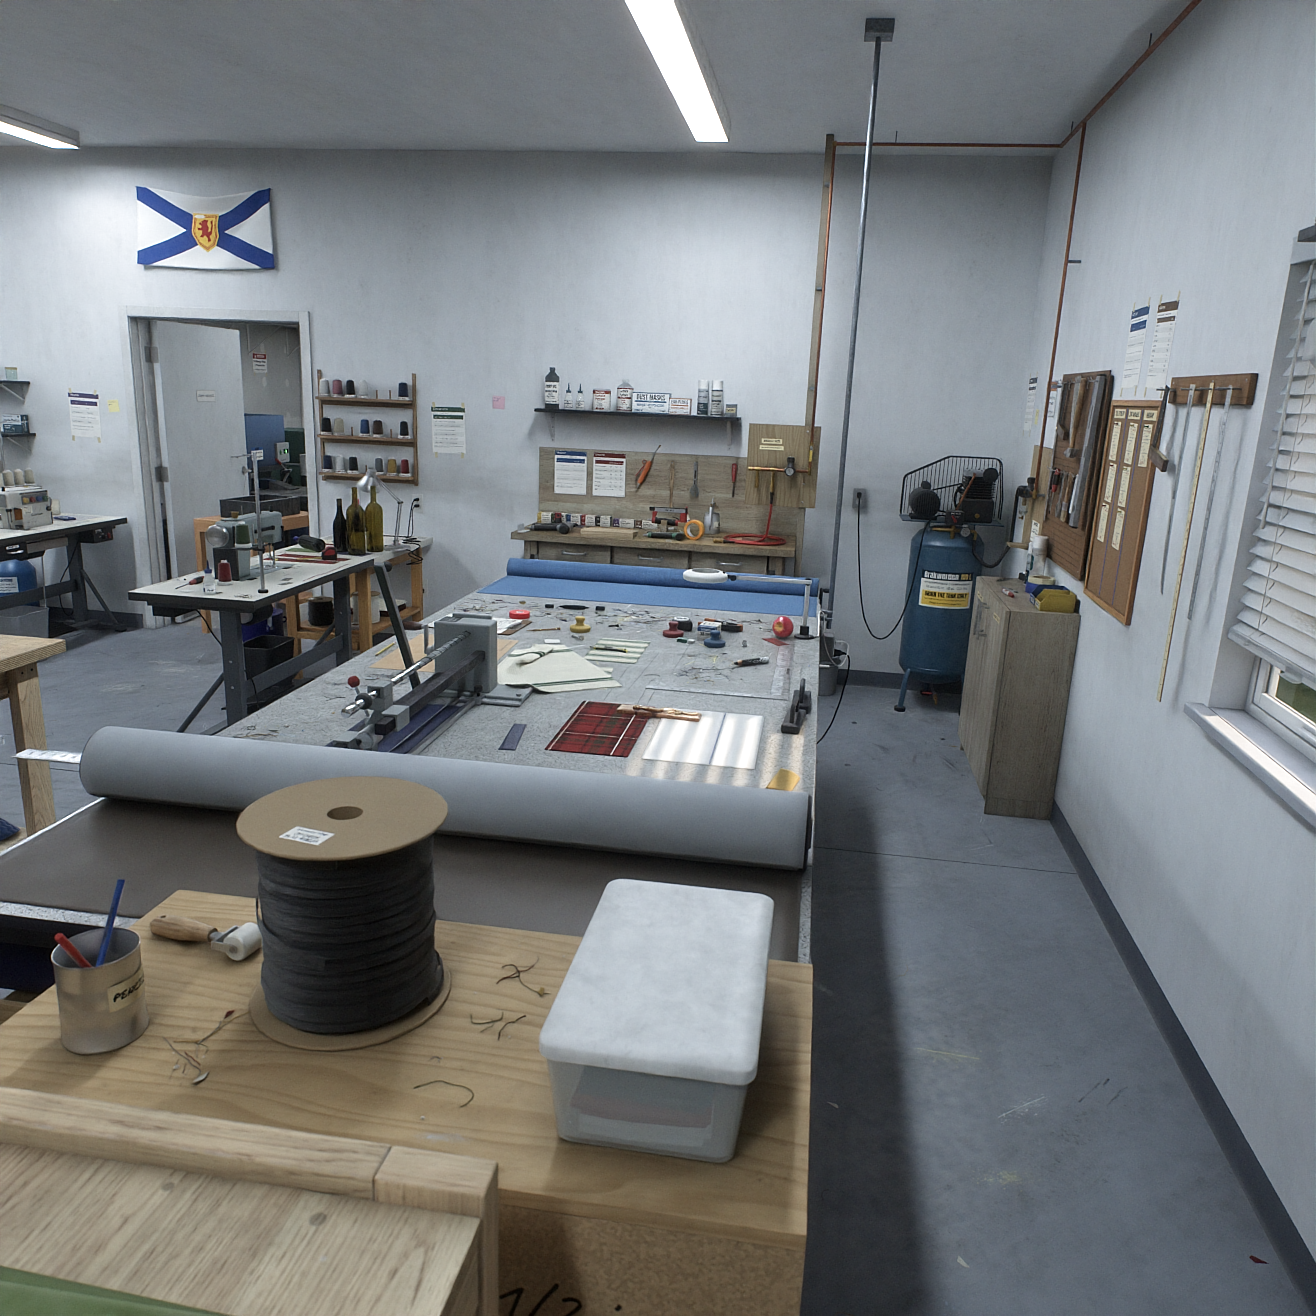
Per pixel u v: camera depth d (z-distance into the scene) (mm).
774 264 5752
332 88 4710
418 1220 771
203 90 4836
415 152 5898
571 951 1336
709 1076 934
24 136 5564
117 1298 694
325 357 6280
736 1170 972
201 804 1924
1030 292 5588
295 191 6057
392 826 1139
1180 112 3395
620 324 5962
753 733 2556
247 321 6332
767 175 5643
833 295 5746
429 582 6543
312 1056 1109
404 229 6016
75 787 4275
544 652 3194
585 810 1801
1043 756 4297
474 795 1831
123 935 1149
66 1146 823
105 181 6216
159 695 5525
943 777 4810
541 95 4679
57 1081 1053
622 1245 934
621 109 4857
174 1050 1109
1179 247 3298
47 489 6791
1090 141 4620
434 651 2473
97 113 5364
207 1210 772
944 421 5823
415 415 6266
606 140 5479
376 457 6389
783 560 6011
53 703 5321
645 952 1121
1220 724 2614
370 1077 1079
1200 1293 2052
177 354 6840
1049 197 5438
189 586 4642
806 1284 2034
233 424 7662
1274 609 2494
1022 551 5408
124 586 6884
